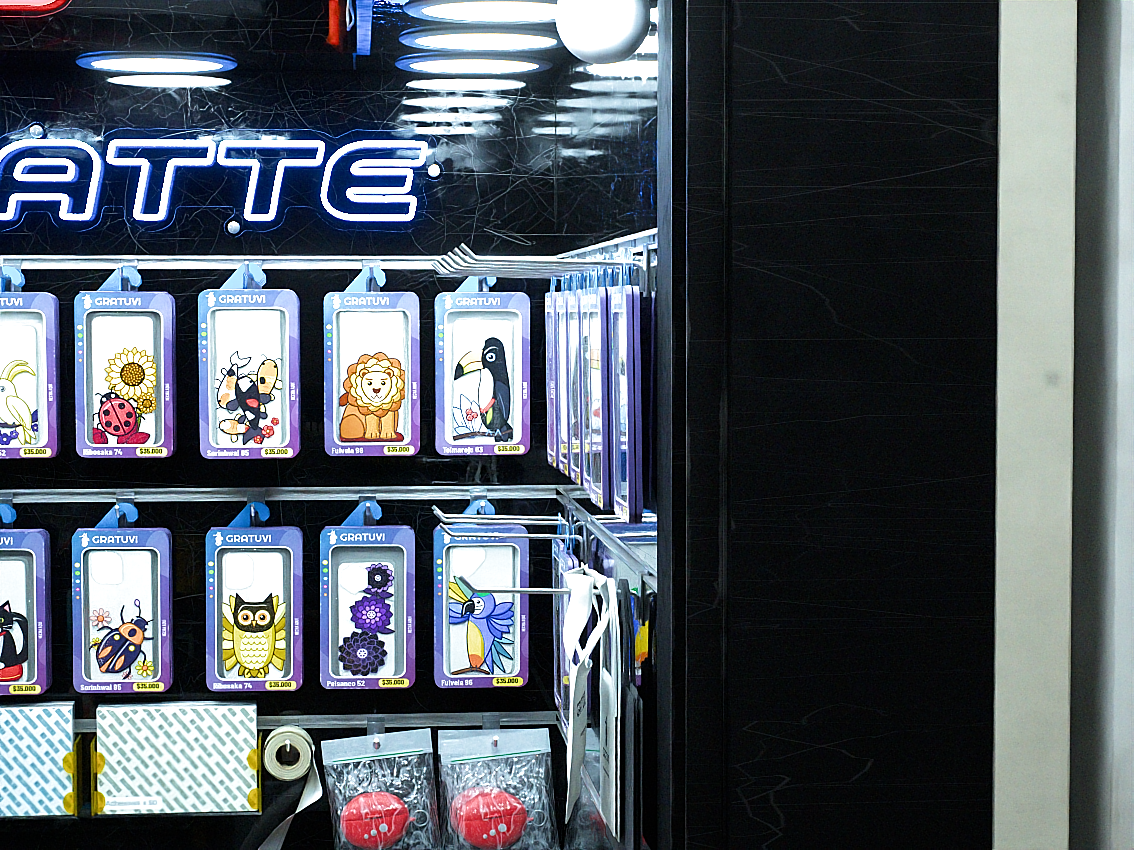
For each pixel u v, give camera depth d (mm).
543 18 2306
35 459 2834
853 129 1406
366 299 2792
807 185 1405
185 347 2844
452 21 2314
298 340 2764
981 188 1415
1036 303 1422
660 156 1883
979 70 1411
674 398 1486
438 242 2866
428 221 2863
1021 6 1412
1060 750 1437
